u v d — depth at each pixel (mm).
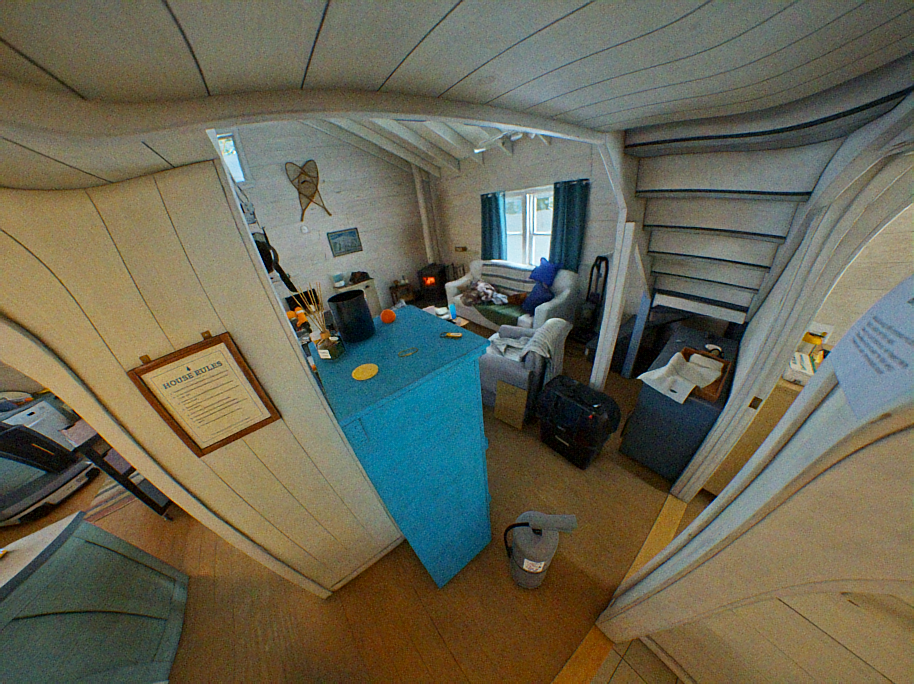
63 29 152
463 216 4761
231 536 794
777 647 452
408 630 1096
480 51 307
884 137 432
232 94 278
